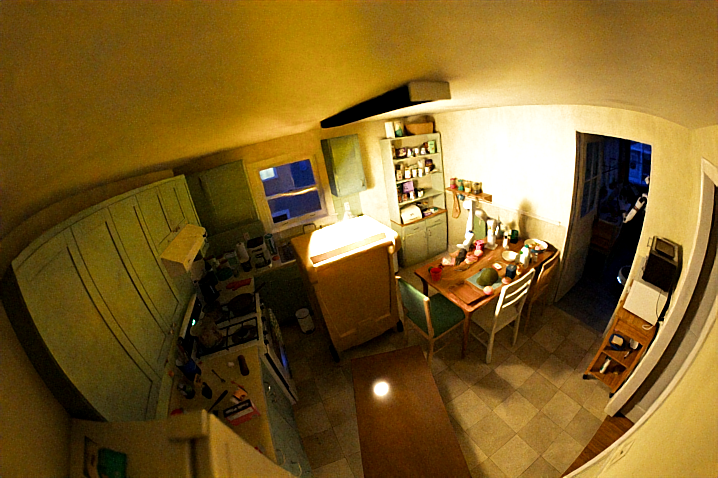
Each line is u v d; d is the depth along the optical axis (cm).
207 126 73.9
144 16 9.2
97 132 27.0
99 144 33.7
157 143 66.9
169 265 117.8
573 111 155.4
